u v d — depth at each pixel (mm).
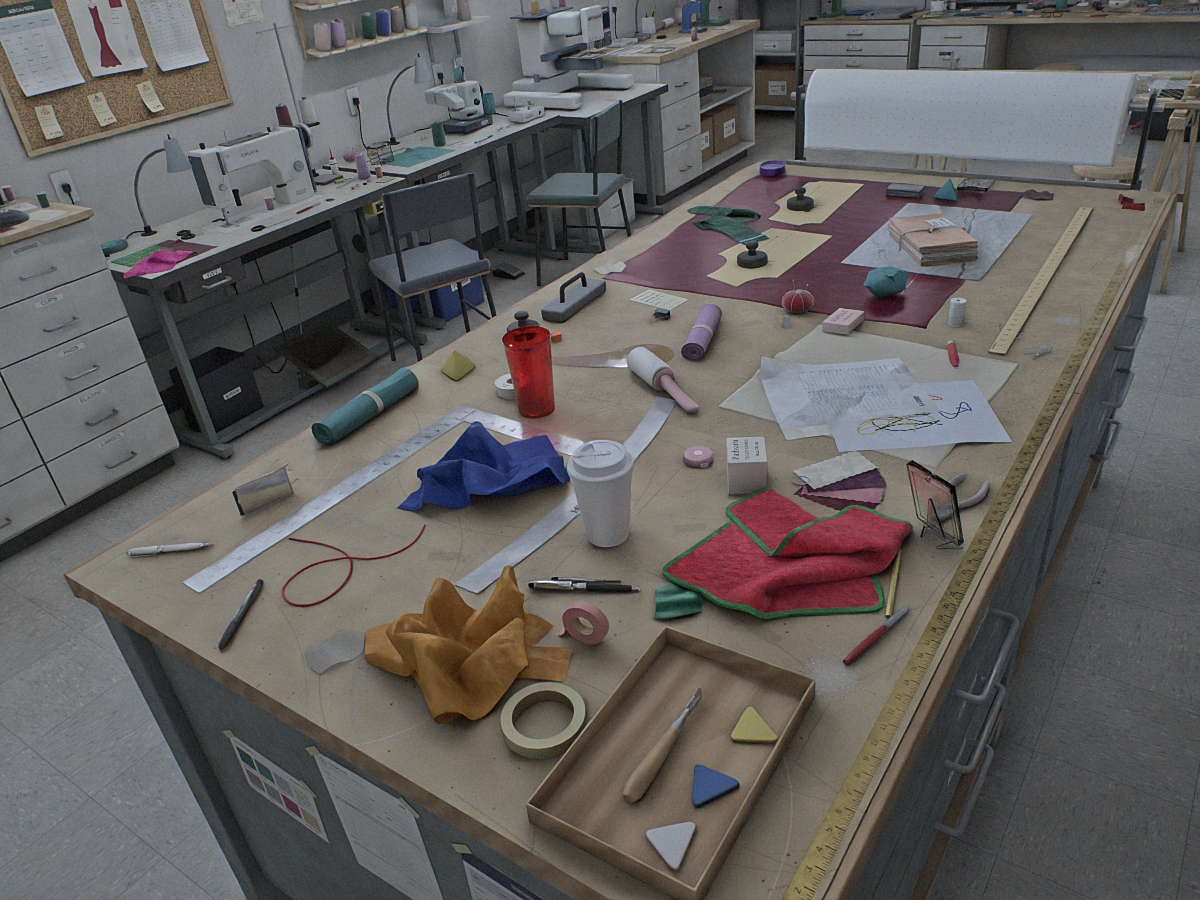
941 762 1262
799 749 1009
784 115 7403
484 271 3733
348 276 4278
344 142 4300
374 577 1341
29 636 2710
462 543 1391
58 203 3054
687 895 859
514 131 4406
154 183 3604
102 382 3134
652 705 1079
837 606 1190
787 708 1056
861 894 986
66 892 1966
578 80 5239
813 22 6641
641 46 5488
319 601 1302
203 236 3404
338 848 1435
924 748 1109
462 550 1377
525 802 984
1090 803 1913
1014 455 1450
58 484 3092
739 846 916
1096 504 2758
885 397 1638
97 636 2680
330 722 1109
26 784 2231
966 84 2606
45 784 2225
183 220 3619
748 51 6106
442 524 1439
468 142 4297
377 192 3742
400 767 1041
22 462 2979
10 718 2428
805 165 2945
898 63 6451
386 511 1485
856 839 911
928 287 2033
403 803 1176
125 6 3350
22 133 3168
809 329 1911
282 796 1467
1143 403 3212
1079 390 1600
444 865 1205
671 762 1007
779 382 1710
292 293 4257
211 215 3642
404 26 4429
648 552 1330
